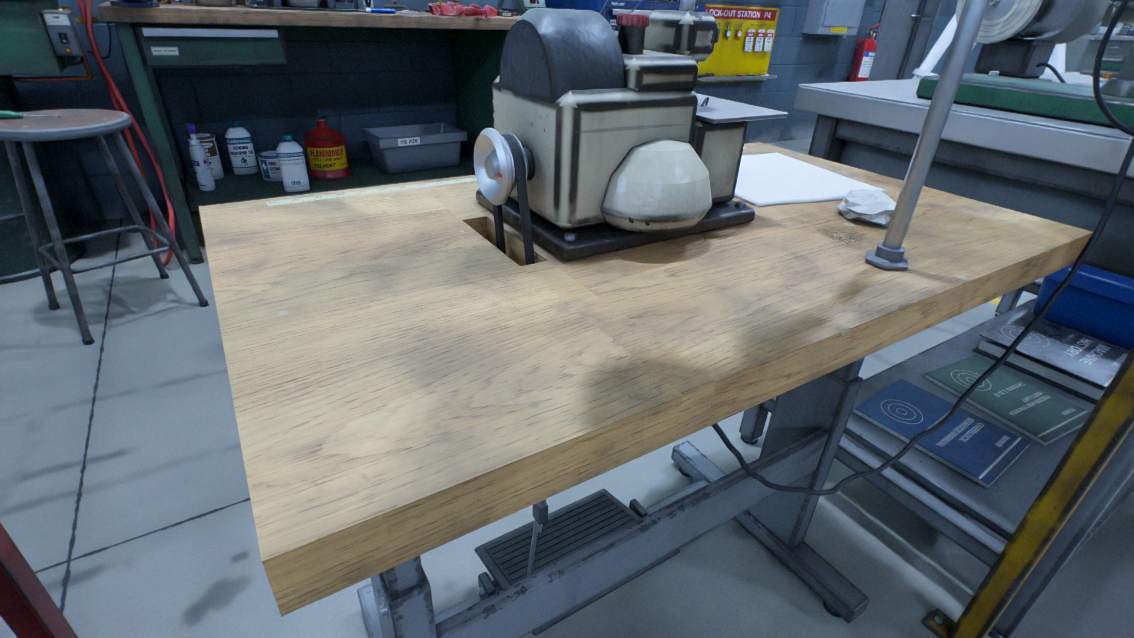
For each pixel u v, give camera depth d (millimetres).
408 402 343
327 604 1024
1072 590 1119
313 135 2575
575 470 336
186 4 2168
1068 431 1241
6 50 1746
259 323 415
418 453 305
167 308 1923
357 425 323
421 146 2805
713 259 560
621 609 1041
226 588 1043
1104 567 1170
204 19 1888
